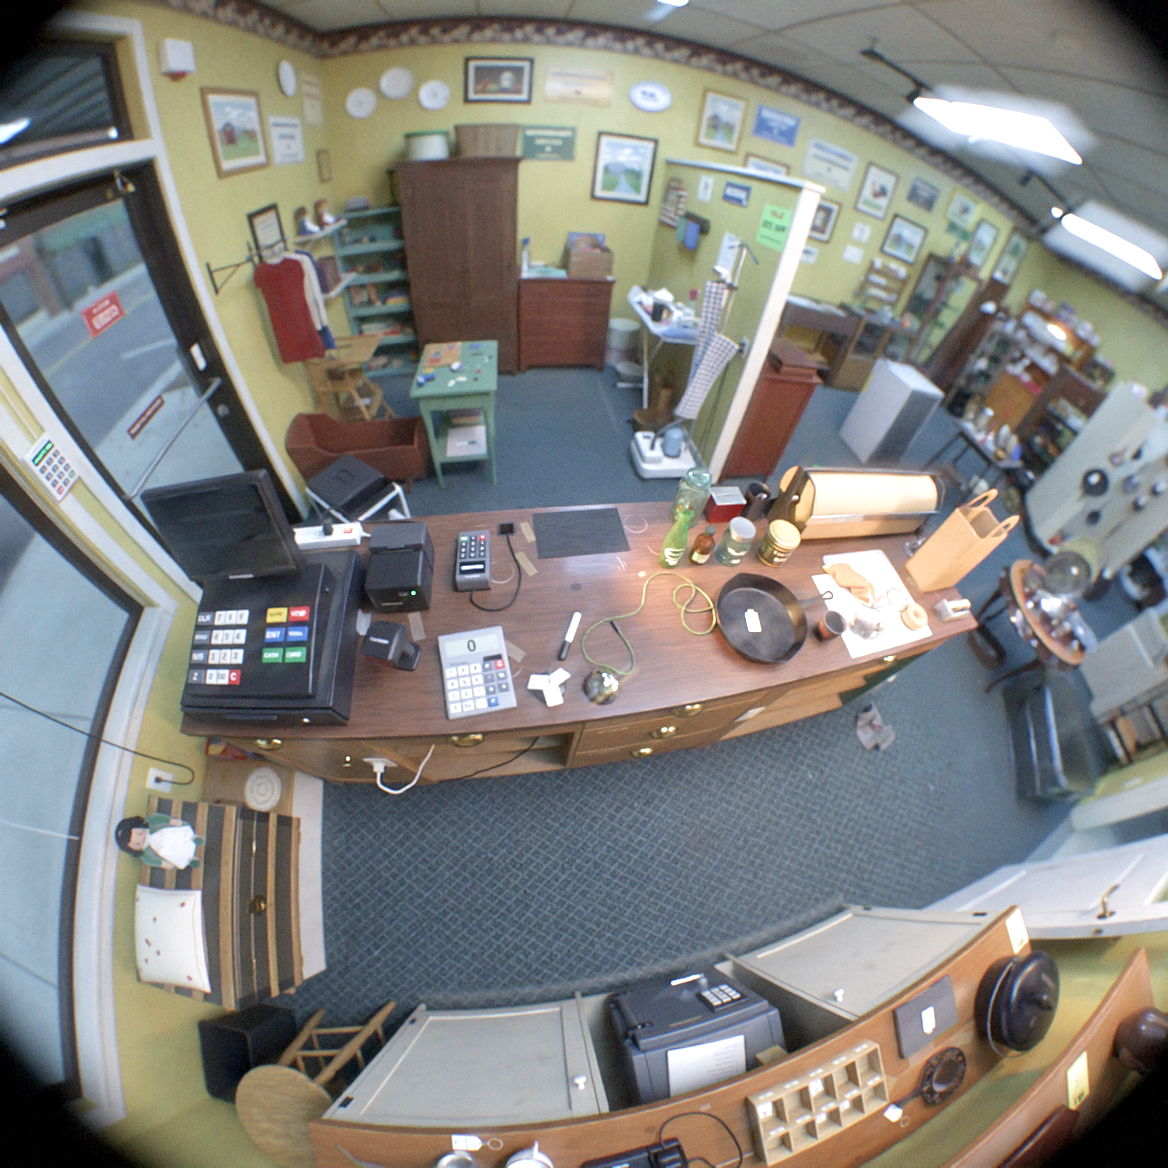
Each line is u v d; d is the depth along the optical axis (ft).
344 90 5.460
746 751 5.663
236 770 3.811
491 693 2.807
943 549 3.516
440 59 5.471
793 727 5.926
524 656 3.093
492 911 4.070
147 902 1.716
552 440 9.759
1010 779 5.196
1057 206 5.826
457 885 4.221
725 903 4.290
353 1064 2.452
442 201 7.316
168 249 3.065
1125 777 4.068
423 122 6.660
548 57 5.869
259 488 2.001
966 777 5.303
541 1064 1.992
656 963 3.782
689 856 4.694
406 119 6.492
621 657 3.162
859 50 3.750
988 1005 1.306
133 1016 1.199
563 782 5.232
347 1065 2.423
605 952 3.857
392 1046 2.120
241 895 2.283
